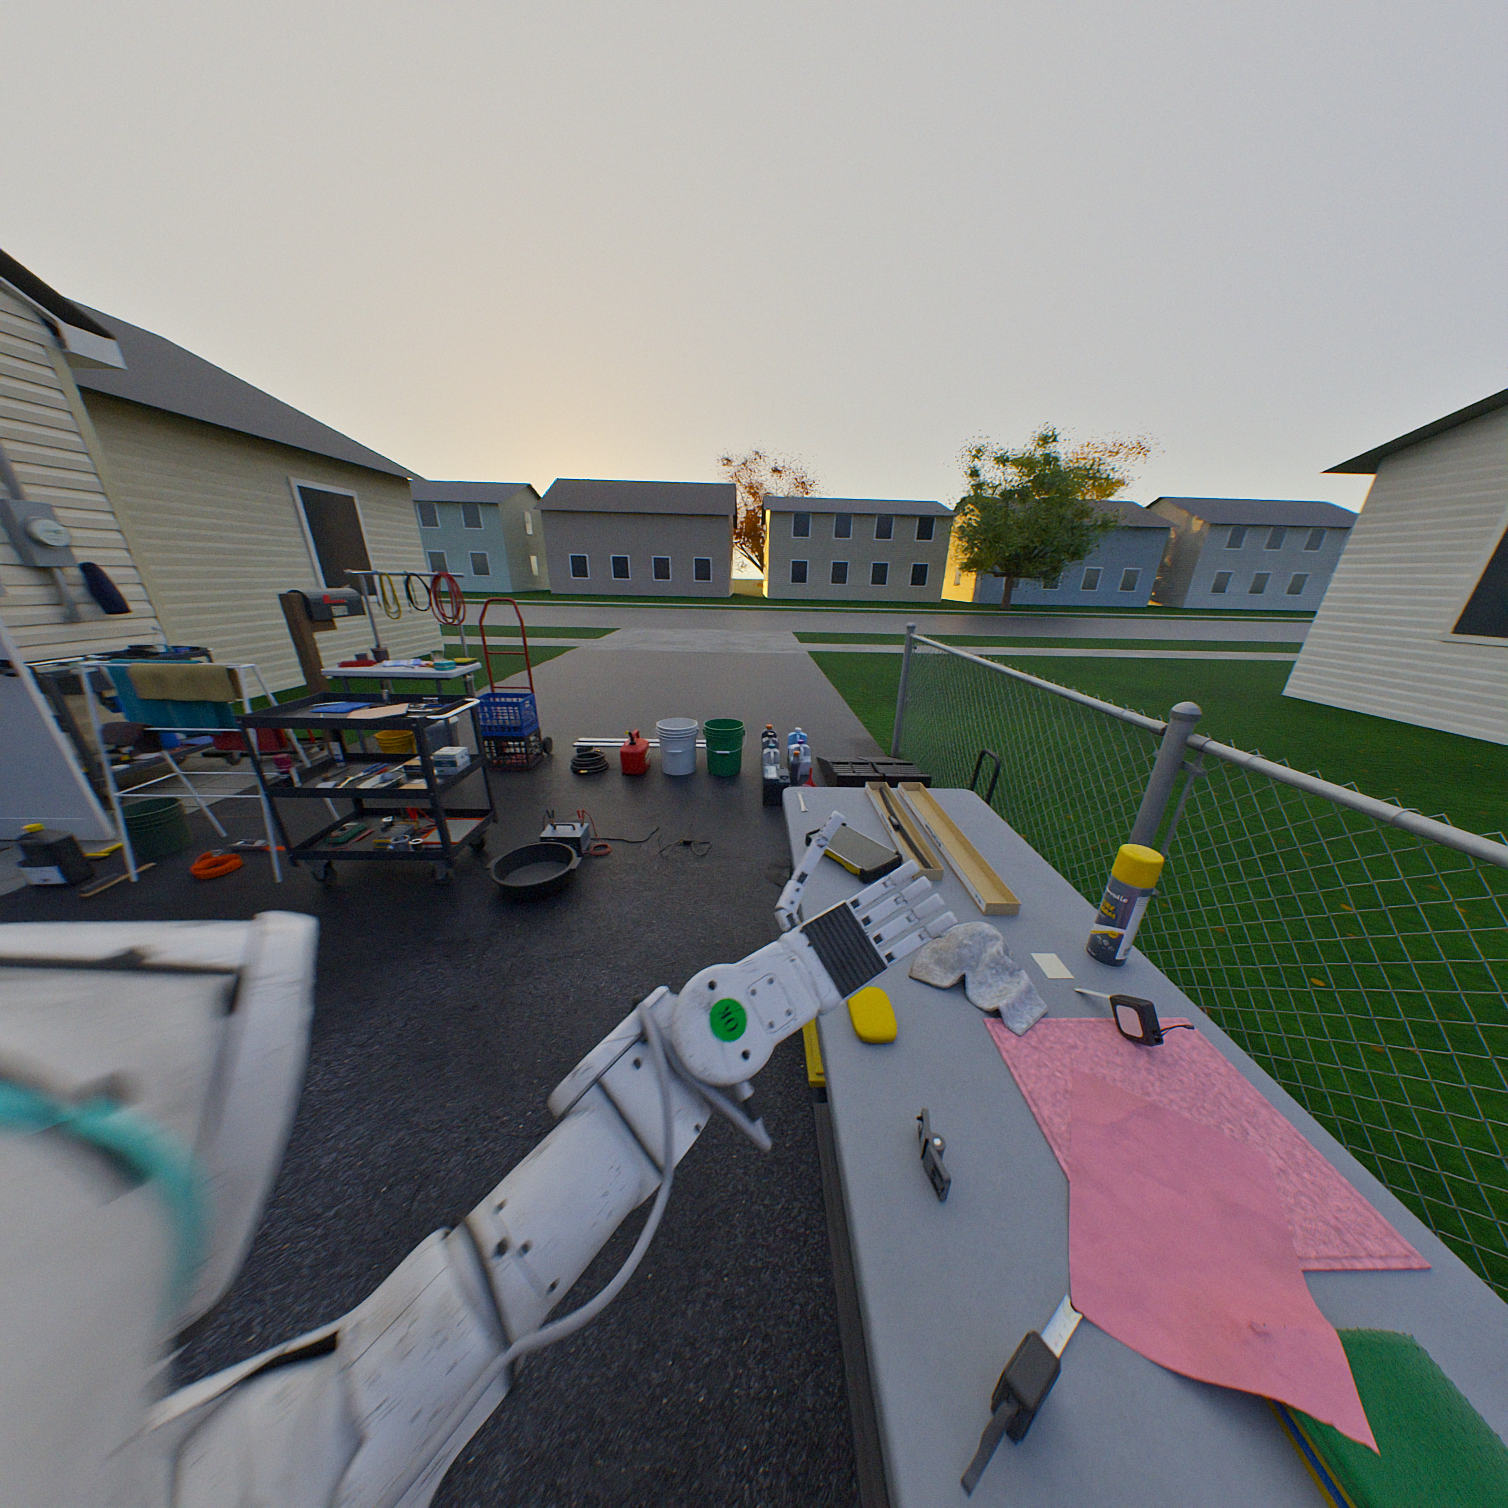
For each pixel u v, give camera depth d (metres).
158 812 2.438
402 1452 0.232
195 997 0.137
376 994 1.719
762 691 6.330
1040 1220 0.549
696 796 3.305
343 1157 1.244
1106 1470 0.395
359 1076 1.442
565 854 2.477
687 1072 0.357
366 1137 1.289
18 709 2.340
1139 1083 0.698
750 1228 1.128
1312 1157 0.613
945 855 1.250
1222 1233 0.538
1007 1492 0.385
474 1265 0.277
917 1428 0.413
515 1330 0.272
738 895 2.296
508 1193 0.305
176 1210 0.093
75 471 3.139
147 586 3.509
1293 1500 0.384
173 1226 0.092
